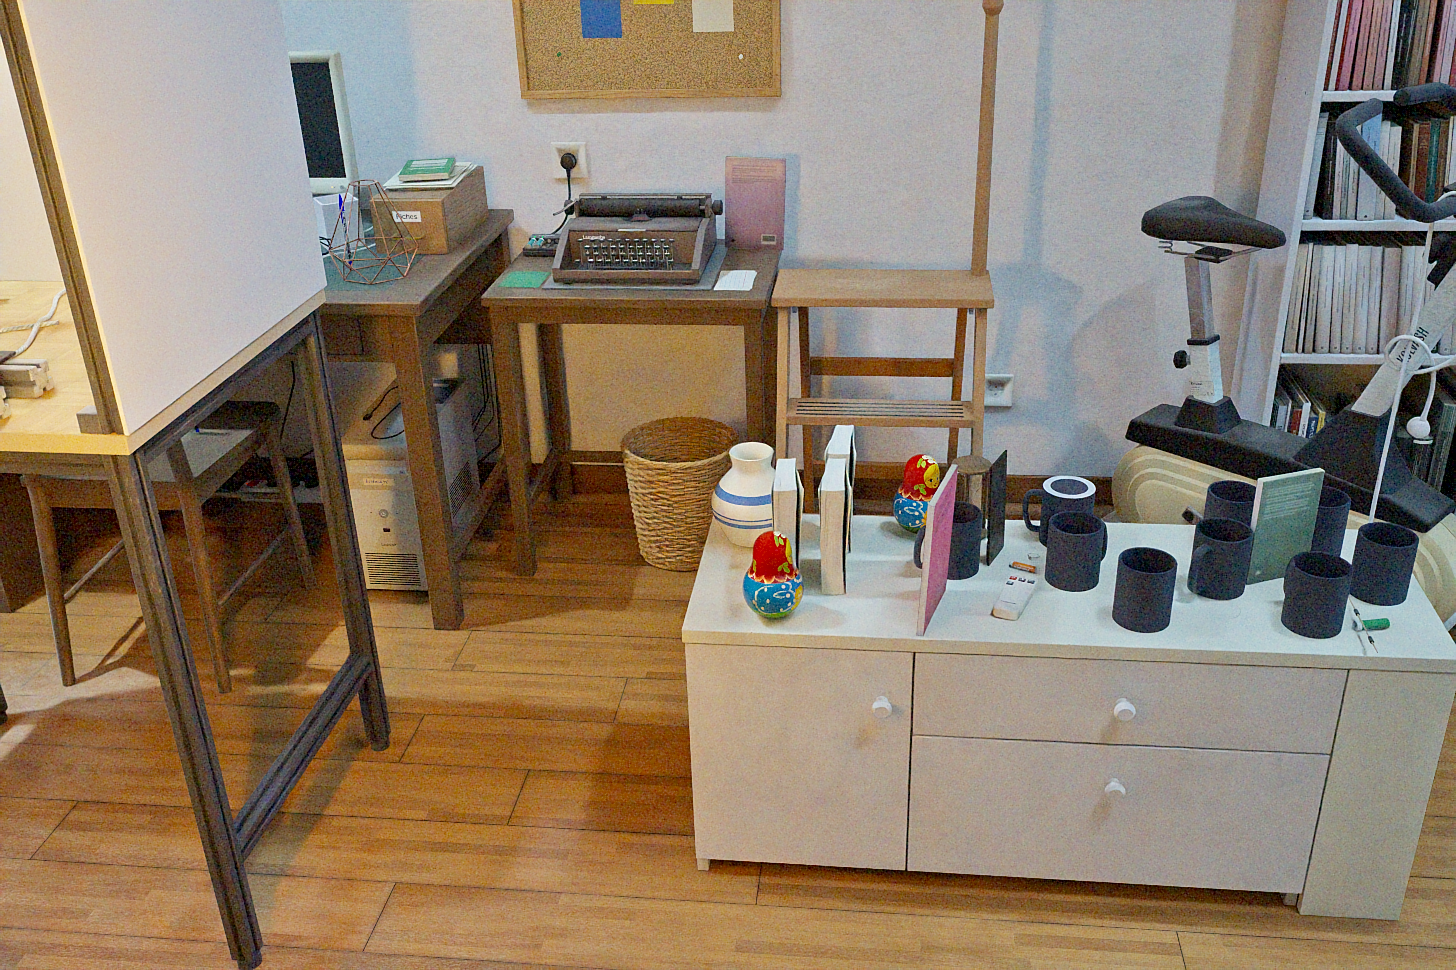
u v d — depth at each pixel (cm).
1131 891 213.9
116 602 305.9
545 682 271.7
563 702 265.3
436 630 290.9
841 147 304.4
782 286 277.1
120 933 212.4
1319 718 192.4
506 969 203.2
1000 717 198.8
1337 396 305.8
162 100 168.5
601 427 342.6
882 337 323.1
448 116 312.0
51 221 152.6
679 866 222.3
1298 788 198.1
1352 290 276.5
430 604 288.2
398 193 285.1
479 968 203.5
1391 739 192.6
